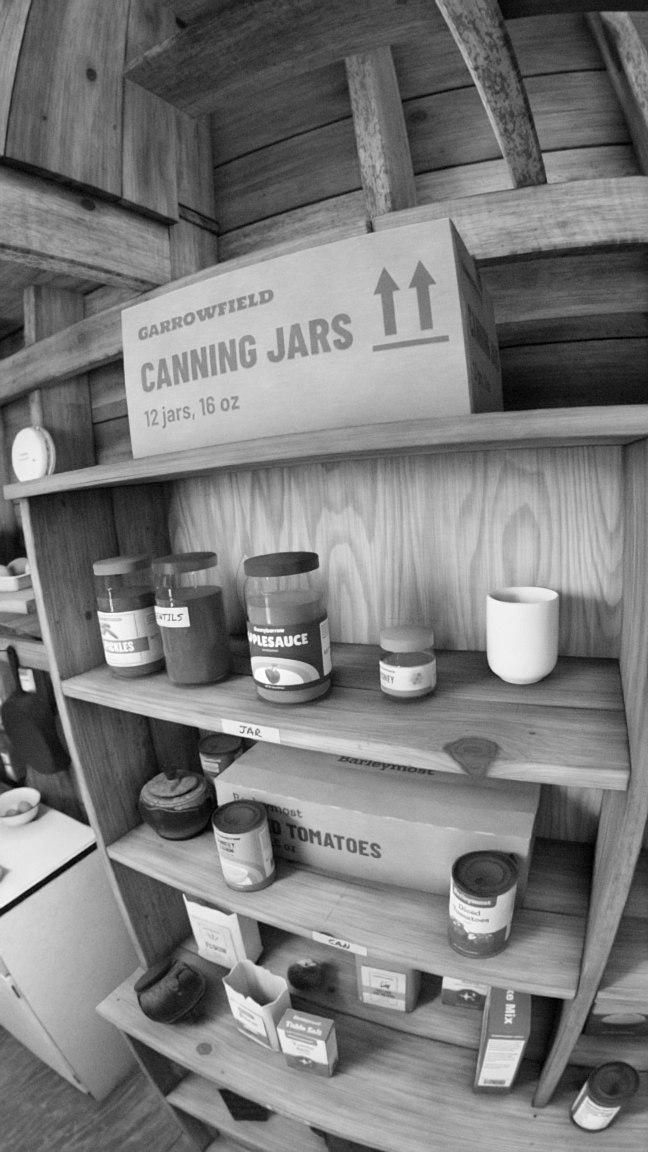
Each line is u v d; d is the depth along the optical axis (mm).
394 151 646
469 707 546
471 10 232
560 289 683
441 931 574
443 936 565
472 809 641
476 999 714
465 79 639
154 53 398
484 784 692
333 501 765
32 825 1307
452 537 695
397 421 402
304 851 725
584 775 405
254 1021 670
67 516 732
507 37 261
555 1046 488
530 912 578
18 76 456
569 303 683
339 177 789
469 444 418
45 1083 1142
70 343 901
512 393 757
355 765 784
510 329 734
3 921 981
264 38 395
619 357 669
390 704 576
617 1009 583
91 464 1184
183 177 818
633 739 399
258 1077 627
